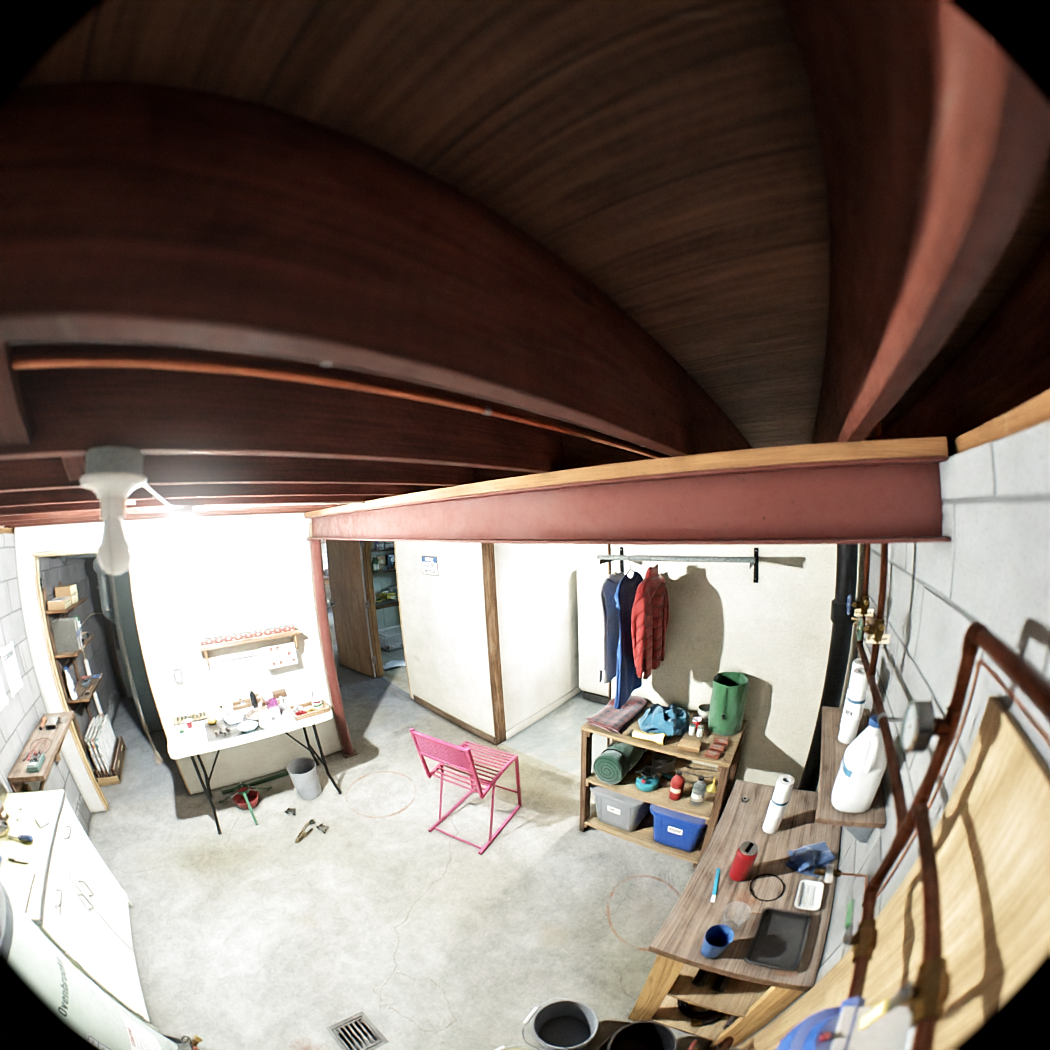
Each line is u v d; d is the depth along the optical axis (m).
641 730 1.782
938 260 0.087
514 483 1.178
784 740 1.524
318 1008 0.506
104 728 1.588
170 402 0.380
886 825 0.422
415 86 0.158
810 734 1.429
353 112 0.171
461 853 1.727
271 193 0.163
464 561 3.146
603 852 1.691
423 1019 0.586
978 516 0.318
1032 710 0.115
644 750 1.974
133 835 1.004
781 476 0.729
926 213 0.075
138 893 0.621
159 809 1.366
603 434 1.334
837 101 0.084
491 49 0.129
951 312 0.114
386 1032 0.479
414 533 1.693
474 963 0.939
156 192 0.097
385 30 0.094
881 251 0.161
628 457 1.490
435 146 0.234
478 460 0.871
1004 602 0.227
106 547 0.305
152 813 1.292
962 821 0.158
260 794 1.958
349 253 0.222
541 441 1.053
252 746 2.171
